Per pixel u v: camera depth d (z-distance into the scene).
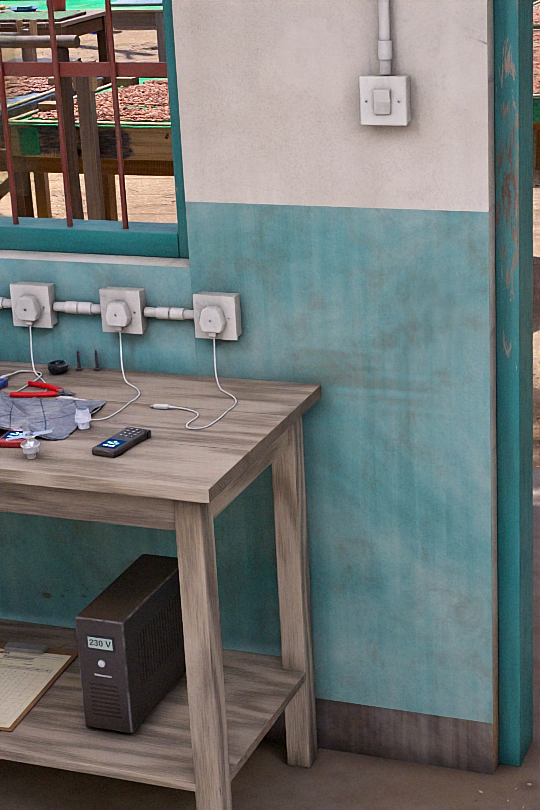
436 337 3.143
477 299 3.089
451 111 2.993
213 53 3.121
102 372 3.397
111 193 7.780
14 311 3.422
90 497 2.917
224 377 3.328
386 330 3.174
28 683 3.395
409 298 3.137
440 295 3.113
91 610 3.153
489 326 3.098
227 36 3.100
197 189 3.222
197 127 3.180
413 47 2.981
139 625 3.165
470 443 3.187
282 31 3.059
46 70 3.363
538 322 6.345
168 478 2.833
